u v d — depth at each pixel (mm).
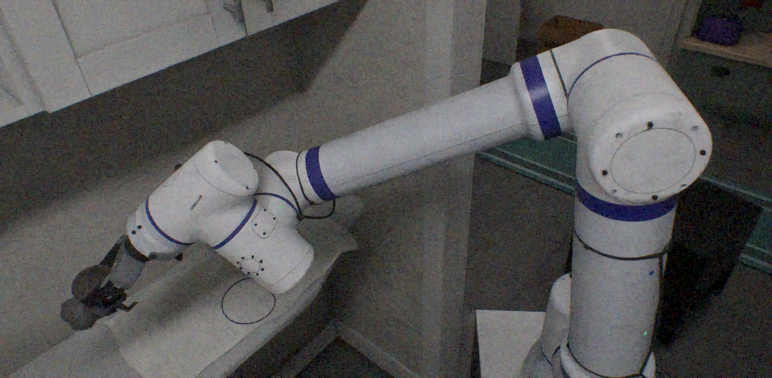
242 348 1158
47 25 706
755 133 3388
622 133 586
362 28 1286
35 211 1096
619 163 609
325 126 1583
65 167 1111
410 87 1276
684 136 582
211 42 907
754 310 2275
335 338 2221
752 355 2100
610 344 827
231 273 1337
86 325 873
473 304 2345
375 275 1812
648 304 777
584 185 698
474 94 809
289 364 2021
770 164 3117
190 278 1328
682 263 1918
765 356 2095
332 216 1505
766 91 3284
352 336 2135
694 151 592
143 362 1134
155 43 831
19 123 1013
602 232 709
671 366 2071
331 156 876
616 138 592
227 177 733
